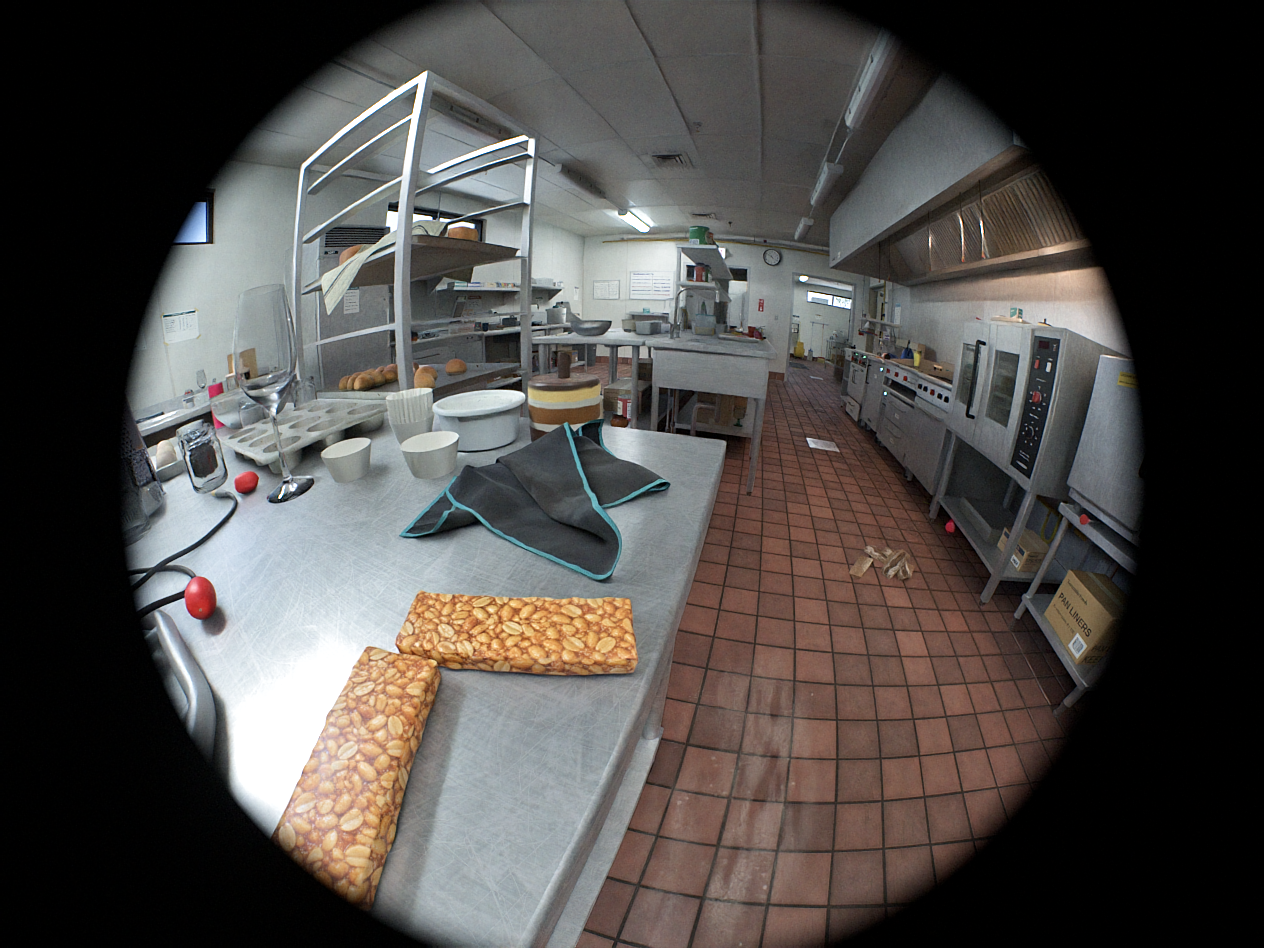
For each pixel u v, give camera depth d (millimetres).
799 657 1171
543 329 5312
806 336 12018
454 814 86
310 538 234
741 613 1407
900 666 1042
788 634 1282
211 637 113
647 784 765
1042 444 874
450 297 3834
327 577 197
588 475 346
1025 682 748
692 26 889
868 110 1186
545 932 55
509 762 113
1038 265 1238
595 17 840
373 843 57
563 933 270
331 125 1185
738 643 1259
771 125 1878
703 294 3520
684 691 1071
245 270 1482
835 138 1794
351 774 78
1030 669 791
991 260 1686
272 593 167
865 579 1549
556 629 169
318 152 550
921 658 1049
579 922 292
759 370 2051
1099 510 605
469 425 402
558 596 211
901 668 1032
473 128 1802
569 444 377
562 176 3179
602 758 120
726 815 660
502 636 162
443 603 177
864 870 413
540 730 130
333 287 728
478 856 72
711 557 1758
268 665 117
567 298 6941
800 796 676
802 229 4565
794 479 2613
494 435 421
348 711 103
